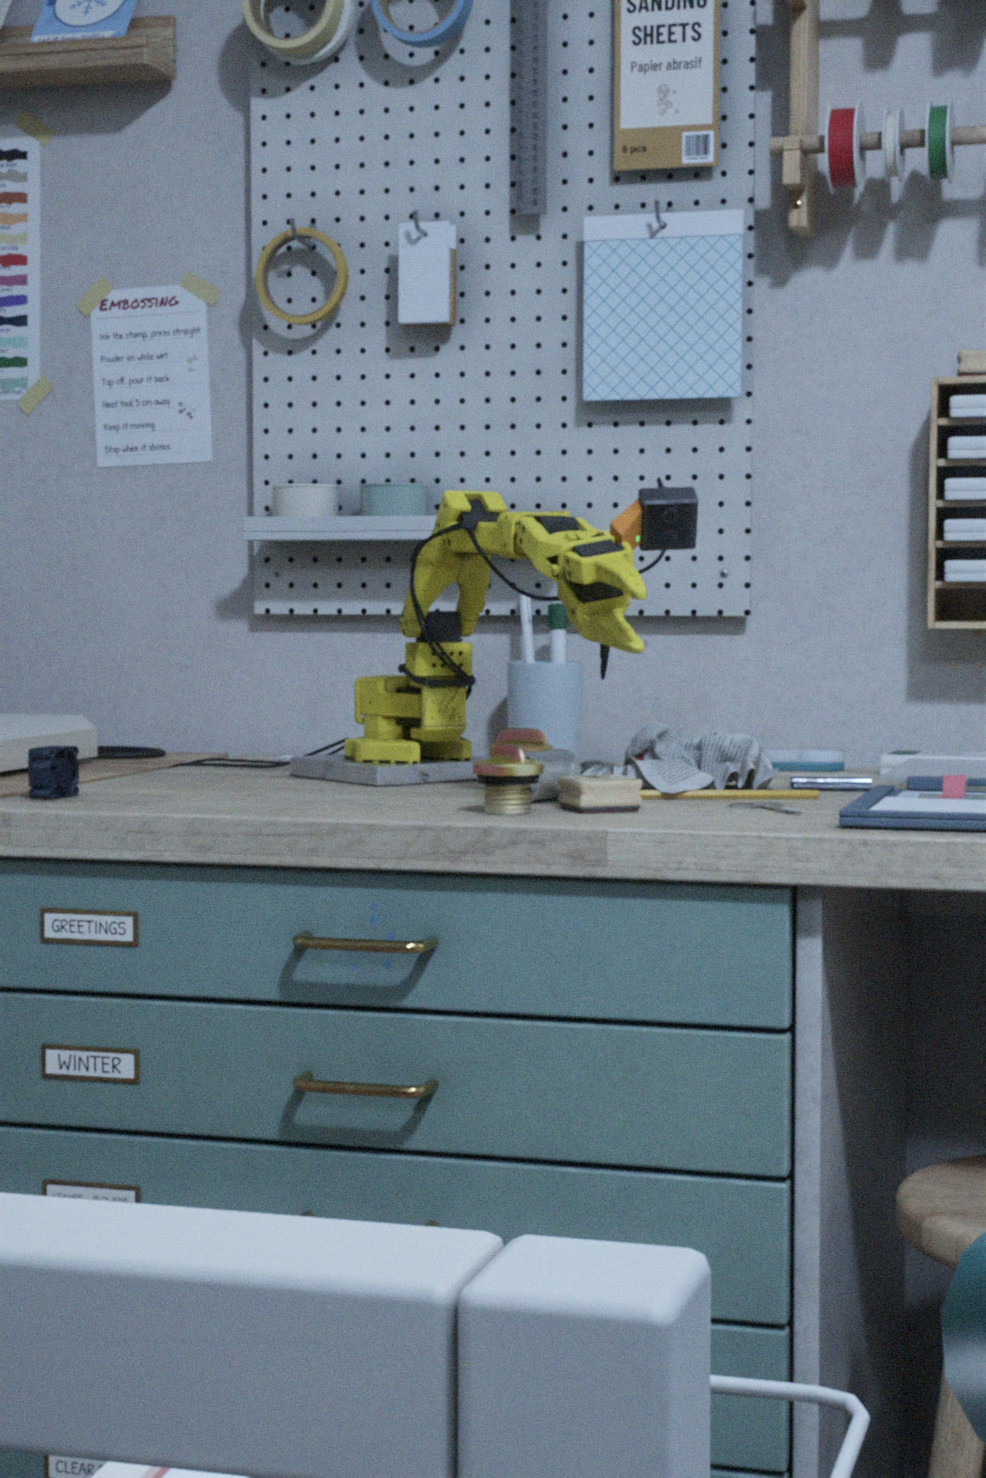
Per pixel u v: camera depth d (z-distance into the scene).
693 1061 1.602
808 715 2.170
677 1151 1.609
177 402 2.327
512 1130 1.642
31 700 2.394
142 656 2.356
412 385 2.233
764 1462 1.605
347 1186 1.679
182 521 2.335
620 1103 1.618
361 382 2.248
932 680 2.136
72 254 2.351
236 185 2.297
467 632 1.952
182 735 2.349
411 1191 1.666
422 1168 1.662
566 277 2.184
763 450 2.166
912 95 2.109
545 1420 0.203
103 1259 0.215
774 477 2.165
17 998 1.745
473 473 2.222
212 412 2.319
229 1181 1.705
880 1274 1.960
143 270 2.330
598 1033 1.619
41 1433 0.217
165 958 1.709
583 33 2.166
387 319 2.236
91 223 2.343
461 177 2.207
